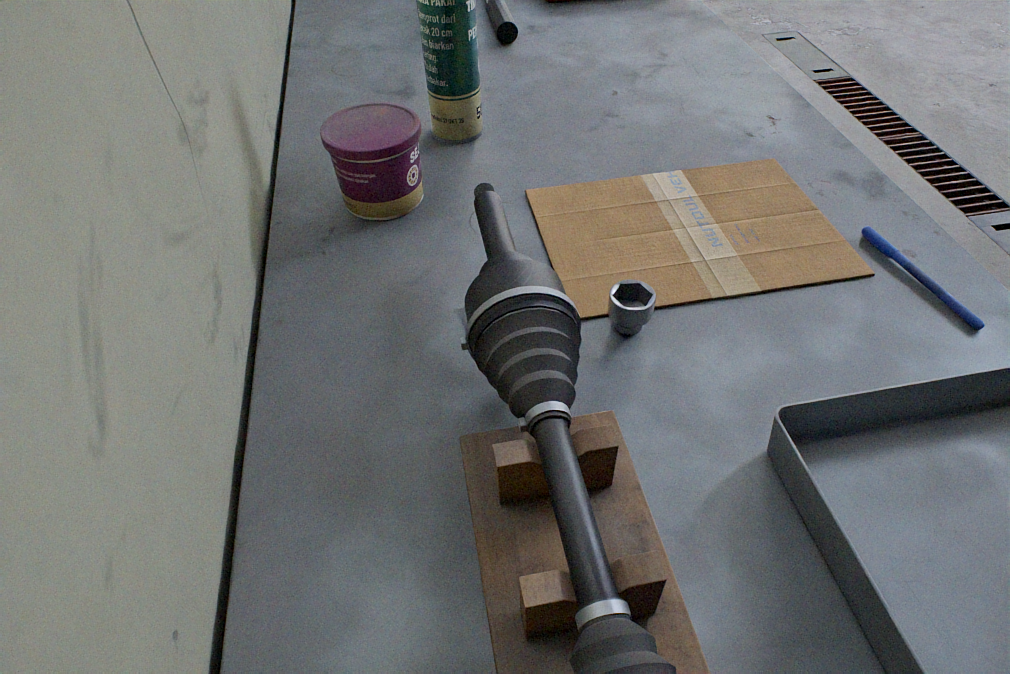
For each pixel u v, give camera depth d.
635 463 0.489
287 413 0.529
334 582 0.431
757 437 0.502
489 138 0.819
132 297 0.377
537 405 0.430
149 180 0.427
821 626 0.404
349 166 0.658
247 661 0.399
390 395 0.539
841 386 0.534
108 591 0.307
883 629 0.374
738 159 0.772
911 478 0.469
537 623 0.371
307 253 0.670
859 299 0.603
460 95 0.769
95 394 0.322
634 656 0.313
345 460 0.497
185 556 0.395
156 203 0.433
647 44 1.000
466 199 0.729
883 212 0.694
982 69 2.769
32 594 0.254
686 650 0.380
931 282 0.603
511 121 0.847
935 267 0.631
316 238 0.687
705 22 1.053
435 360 0.565
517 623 0.393
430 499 0.472
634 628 0.328
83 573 0.289
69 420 0.296
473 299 0.492
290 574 0.436
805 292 0.612
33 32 0.315
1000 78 2.709
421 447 0.503
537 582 0.361
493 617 0.396
